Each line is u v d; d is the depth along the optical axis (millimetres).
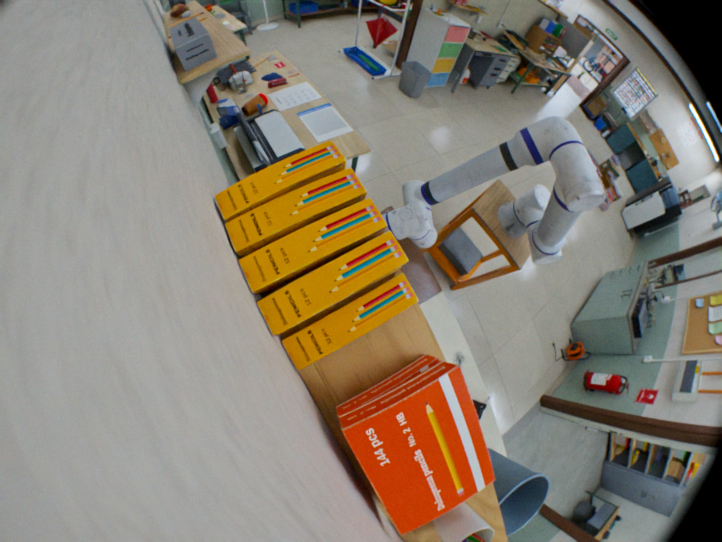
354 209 307
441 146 1991
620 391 735
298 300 289
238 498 67
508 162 498
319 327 319
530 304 1733
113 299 64
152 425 55
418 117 2056
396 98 2105
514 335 1694
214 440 80
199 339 115
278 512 82
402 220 712
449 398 231
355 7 2404
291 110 1191
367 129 2019
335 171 338
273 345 272
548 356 1647
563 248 1818
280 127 1070
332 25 2459
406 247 1033
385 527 235
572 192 333
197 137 422
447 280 1779
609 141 2129
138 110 135
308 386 324
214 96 1176
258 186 314
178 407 72
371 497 285
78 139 58
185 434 67
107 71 84
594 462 1323
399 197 1894
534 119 2146
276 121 1078
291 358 315
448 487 211
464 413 227
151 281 94
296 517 91
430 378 247
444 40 1413
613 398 811
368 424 229
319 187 313
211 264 194
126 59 119
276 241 301
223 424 93
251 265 297
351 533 131
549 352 1653
